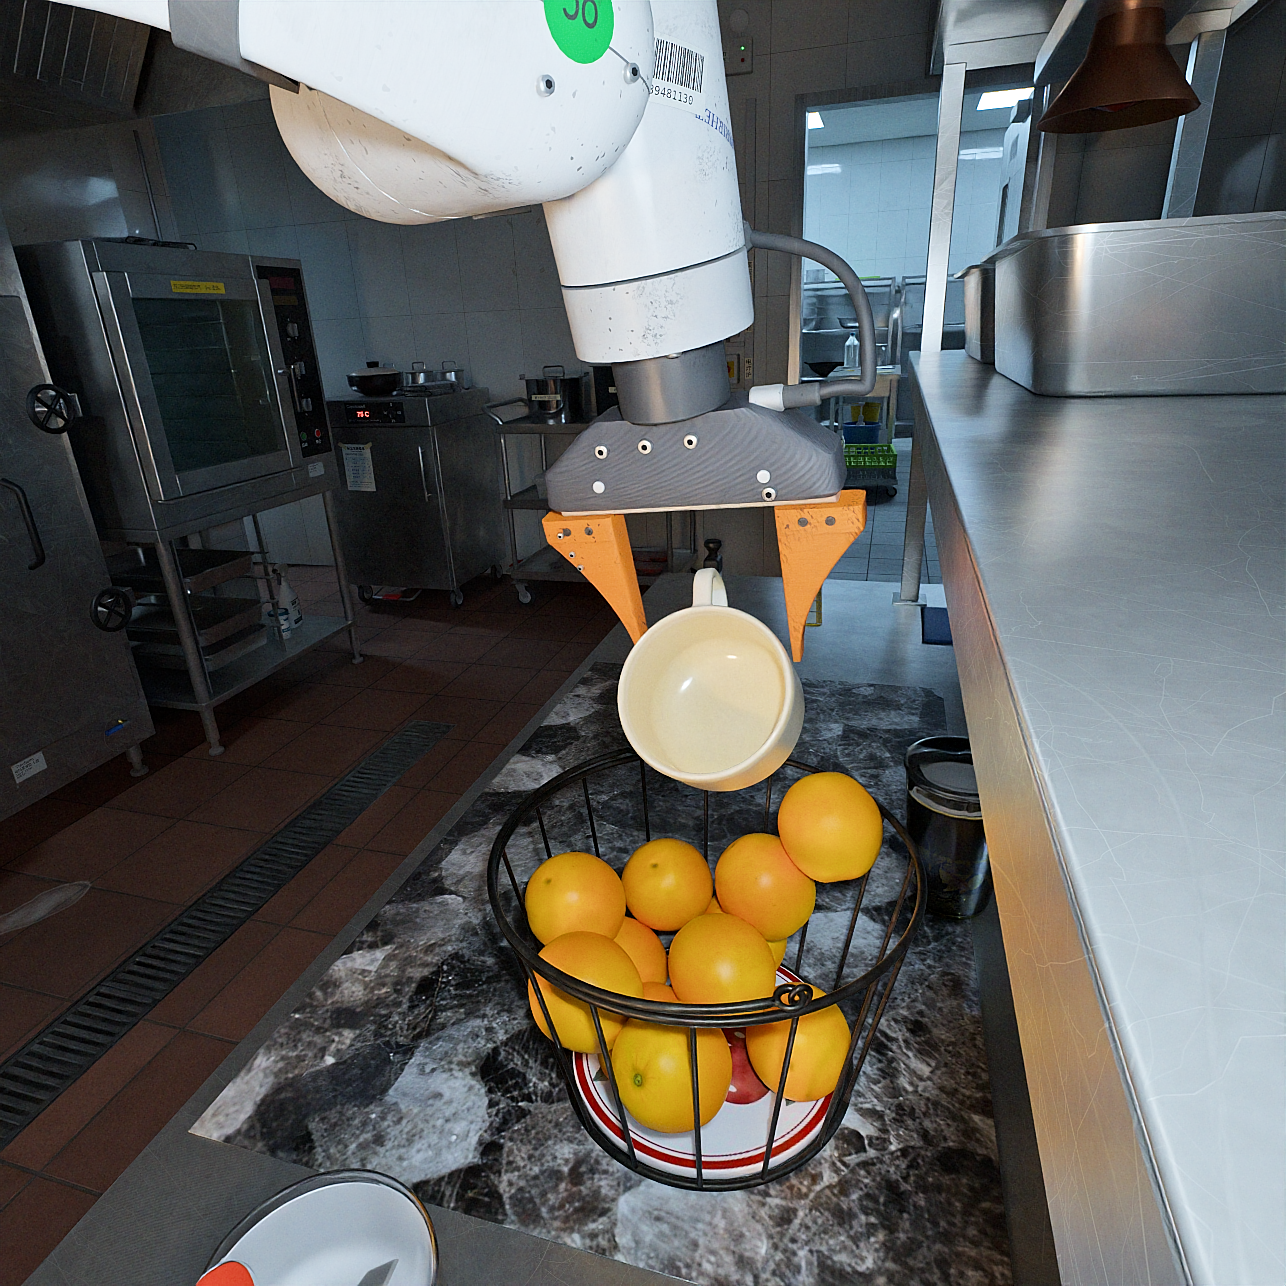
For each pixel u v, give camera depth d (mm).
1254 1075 63
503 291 3887
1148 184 3040
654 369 321
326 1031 566
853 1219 434
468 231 3831
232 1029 1578
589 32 192
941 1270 409
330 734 2737
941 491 325
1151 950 75
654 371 321
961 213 8184
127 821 2287
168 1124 506
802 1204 442
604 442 356
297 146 261
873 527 5080
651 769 881
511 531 3780
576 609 3844
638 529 4132
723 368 333
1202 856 87
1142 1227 60
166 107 2749
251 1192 463
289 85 217
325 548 4738
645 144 269
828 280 8752
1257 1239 52
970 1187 447
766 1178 452
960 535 234
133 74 2686
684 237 286
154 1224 448
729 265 300
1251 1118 59
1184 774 103
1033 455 328
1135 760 106
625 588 405
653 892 545
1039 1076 94
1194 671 131
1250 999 69
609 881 513
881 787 828
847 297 8759
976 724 171
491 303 3925
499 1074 528
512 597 4058
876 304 8703
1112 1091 69
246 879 2101
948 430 407
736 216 300
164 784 2472
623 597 408
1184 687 126
